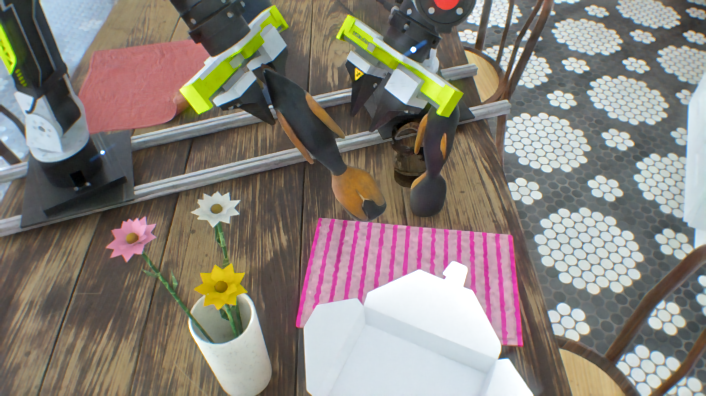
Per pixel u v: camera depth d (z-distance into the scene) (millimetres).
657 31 2735
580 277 1667
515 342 691
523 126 2179
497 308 727
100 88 1093
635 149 2084
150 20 1291
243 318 618
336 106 1042
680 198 1900
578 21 2790
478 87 1596
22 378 656
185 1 535
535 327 711
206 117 1022
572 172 1994
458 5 513
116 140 938
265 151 954
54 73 715
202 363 677
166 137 959
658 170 2001
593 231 1796
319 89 1082
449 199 873
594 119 2213
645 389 1408
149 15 1309
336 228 826
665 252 1731
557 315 1574
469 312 635
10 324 711
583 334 1529
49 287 754
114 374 664
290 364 677
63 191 831
